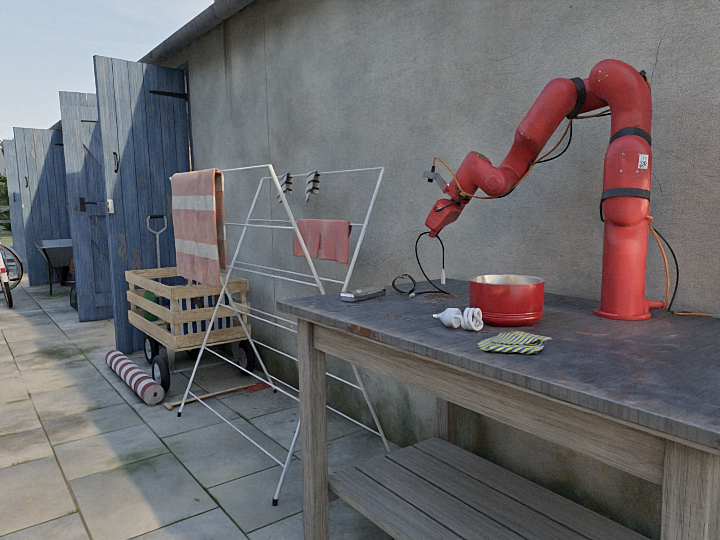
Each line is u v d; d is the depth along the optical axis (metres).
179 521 1.901
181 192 2.515
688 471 0.768
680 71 1.380
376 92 2.334
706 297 1.377
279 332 3.255
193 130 4.073
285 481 2.143
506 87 1.799
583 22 1.570
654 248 1.466
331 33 2.558
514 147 1.520
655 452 0.821
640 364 0.972
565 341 1.130
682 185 1.398
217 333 3.130
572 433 0.930
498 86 1.824
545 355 1.034
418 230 2.199
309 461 1.641
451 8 1.959
